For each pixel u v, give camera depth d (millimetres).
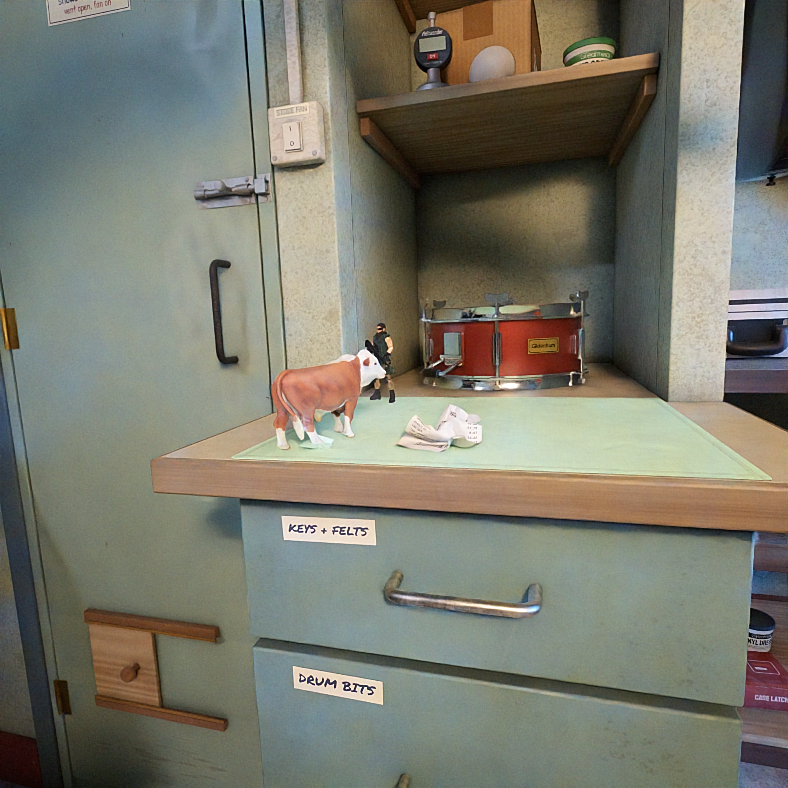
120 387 852
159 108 759
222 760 913
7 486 944
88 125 795
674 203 608
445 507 380
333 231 717
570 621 398
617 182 1041
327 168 706
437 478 378
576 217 1092
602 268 1093
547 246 1115
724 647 370
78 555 933
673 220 612
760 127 740
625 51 949
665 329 649
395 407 656
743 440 434
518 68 835
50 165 825
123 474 878
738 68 567
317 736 478
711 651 373
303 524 448
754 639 1219
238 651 868
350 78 768
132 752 970
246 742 892
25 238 859
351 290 774
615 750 404
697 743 386
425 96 758
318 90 694
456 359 787
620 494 345
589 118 849
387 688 451
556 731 414
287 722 485
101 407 869
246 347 778
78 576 940
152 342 822
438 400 697
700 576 368
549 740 417
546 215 1107
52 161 822
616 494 346
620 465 374
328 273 728
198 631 868
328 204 714
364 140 831
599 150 1021
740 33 562
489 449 433
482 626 418
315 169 711
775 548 925
